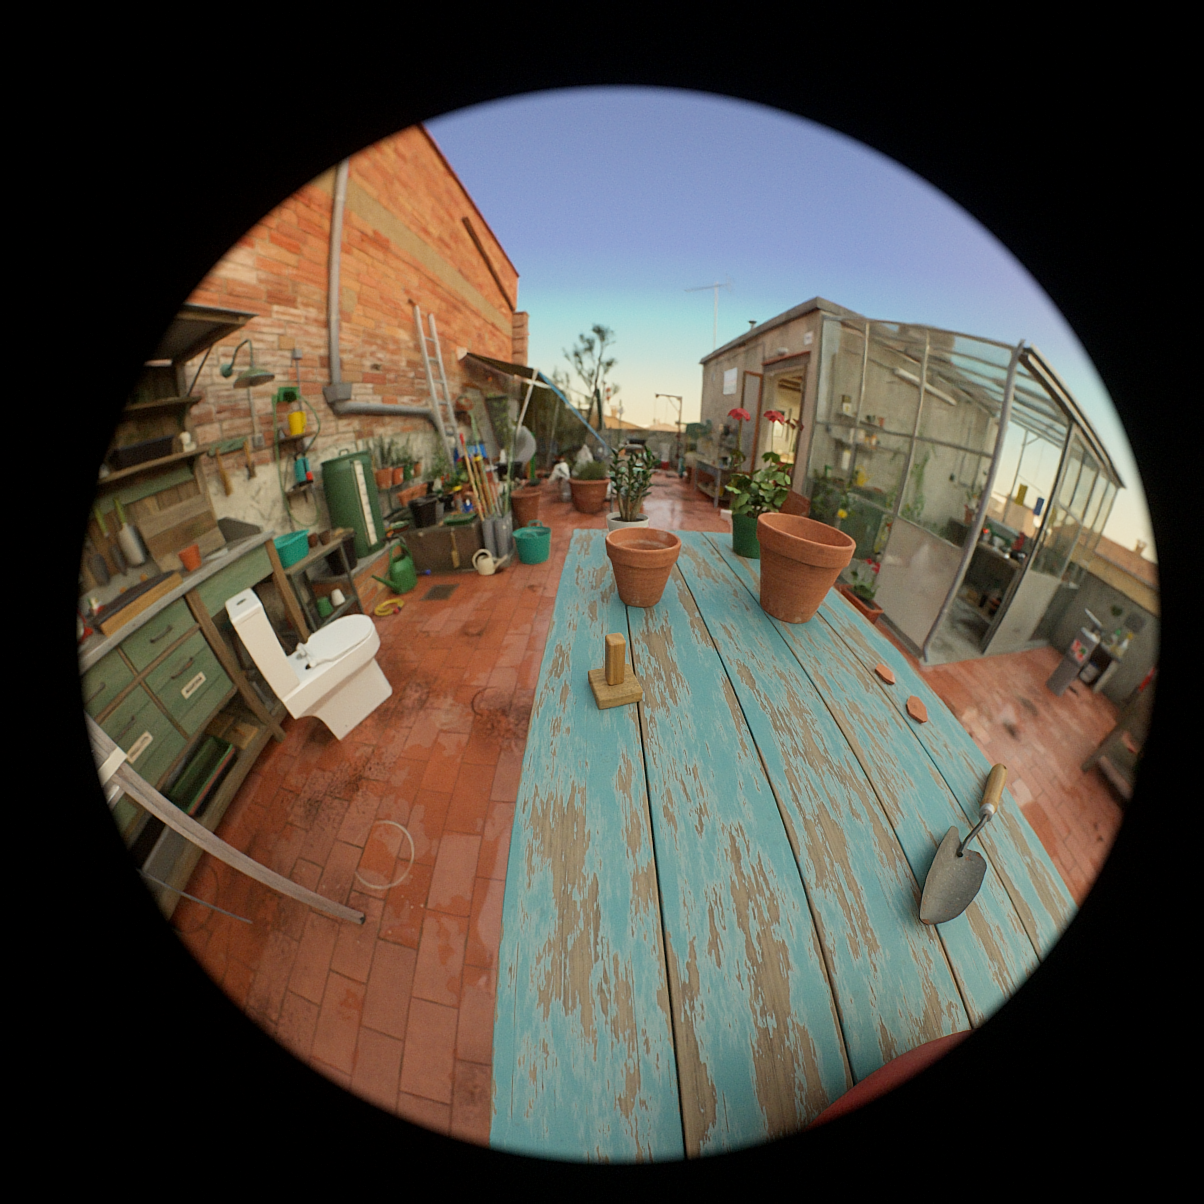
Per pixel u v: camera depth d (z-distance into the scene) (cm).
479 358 395.0
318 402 143.9
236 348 58.8
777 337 281.8
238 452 91.5
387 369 211.7
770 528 52.8
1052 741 89.4
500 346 502.1
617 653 40.1
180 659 51.2
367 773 100.4
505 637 181.2
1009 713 117.3
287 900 49.3
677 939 19.3
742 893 22.5
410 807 92.9
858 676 47.3
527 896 22.3
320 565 182.7
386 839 80.4
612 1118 6.2
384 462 224.6
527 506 328.0
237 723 87.2
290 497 142.3
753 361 356.3
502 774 110.3
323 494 175.2
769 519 62.0
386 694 134.9
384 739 115.7
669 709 42.4
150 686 37.5
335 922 50.9
